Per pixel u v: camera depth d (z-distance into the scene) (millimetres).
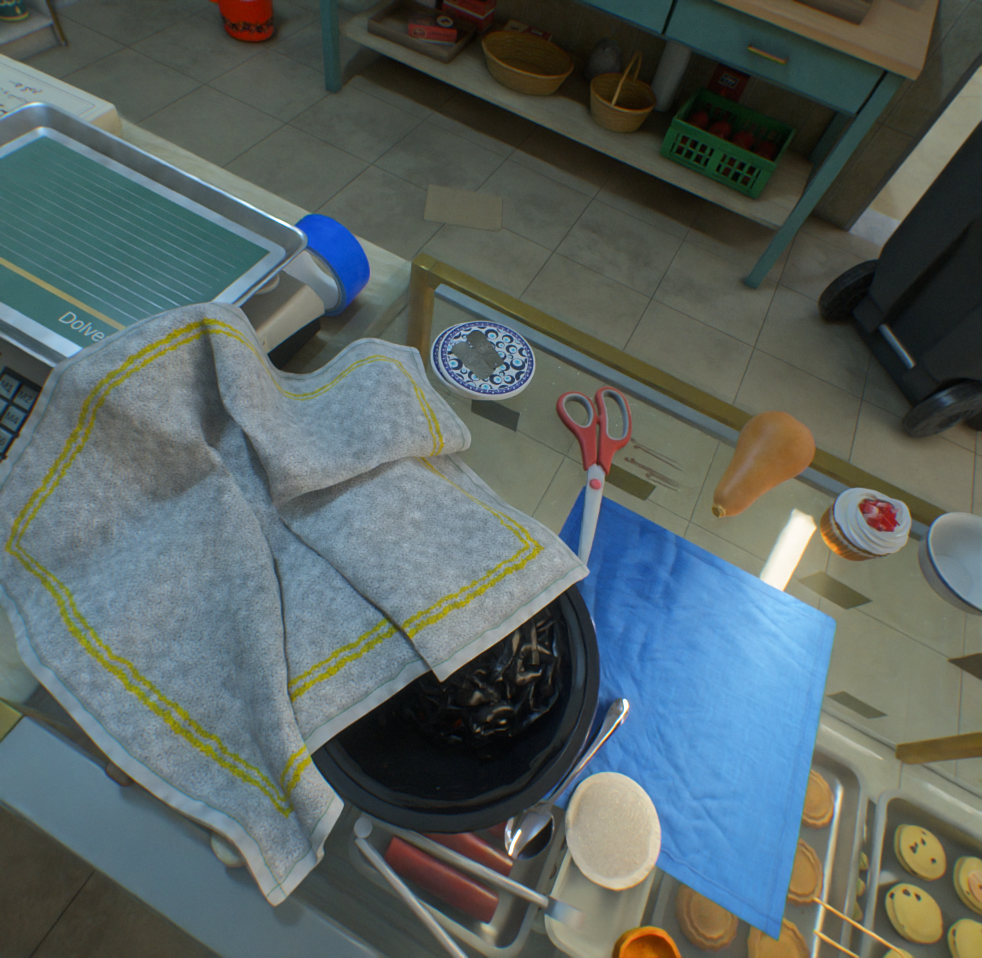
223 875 383
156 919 1102
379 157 2356
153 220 555
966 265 1789
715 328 2140
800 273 2376
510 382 593
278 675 392
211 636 428
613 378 651
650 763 447
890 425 2023
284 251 560
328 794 371
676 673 485
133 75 2391
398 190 2271
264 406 475
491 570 455
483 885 599
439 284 700
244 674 404
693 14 1745
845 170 2419
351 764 391
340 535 449
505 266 2143
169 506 475
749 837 432
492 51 2468
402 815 377
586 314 2079
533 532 488
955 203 1729
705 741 461
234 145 2263
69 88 747
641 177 2553
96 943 1073
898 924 648
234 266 541
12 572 474
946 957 646
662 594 519
